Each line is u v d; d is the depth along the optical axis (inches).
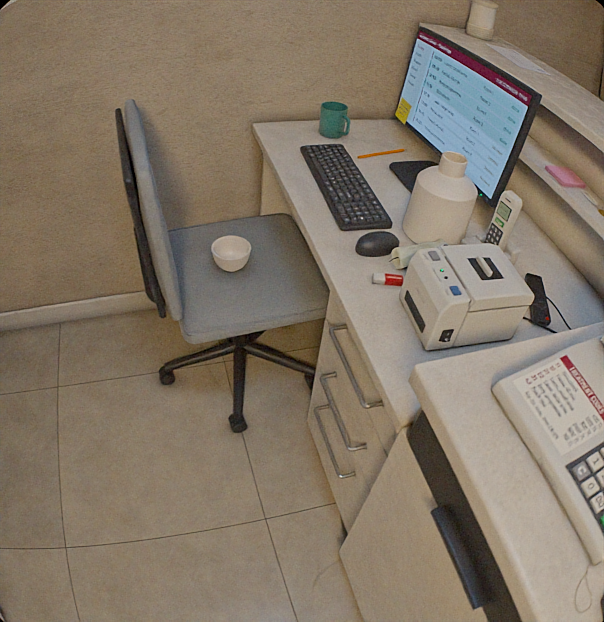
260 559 49.99
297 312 51.76
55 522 49.53
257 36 50.05
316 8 49.08
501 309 32.32
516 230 46.20
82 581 45.04
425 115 48.60
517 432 22.36
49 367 65.01
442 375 24.56
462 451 21.57
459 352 34.26
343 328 41.10
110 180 57.94
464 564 22.33
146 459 57.20
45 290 66.58
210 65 51.17
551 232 45.70
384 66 56.78
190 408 63.02
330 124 54.59
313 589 47.96
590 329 27.93
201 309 50.16
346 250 41.20
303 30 50.85
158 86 51.16
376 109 61.20
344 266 39.72
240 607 45.80
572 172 40.06
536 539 18.38
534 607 16.09
